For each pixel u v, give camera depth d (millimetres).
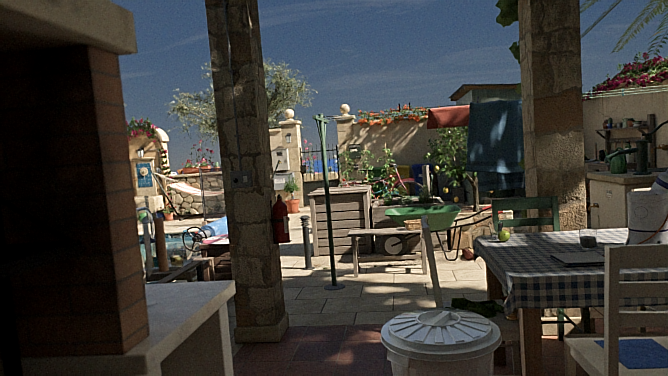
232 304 4577
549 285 2049
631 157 6648
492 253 2530
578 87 3158
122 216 1158
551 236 2876
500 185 4251
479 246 2880
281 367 3139
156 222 1514
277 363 3204
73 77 1083
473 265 5307
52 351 1153
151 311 1448
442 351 1894
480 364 1938
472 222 6071
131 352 1142
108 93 1136
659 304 2003
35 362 1161
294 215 10842
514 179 4252
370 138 11892
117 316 1124
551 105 3188
